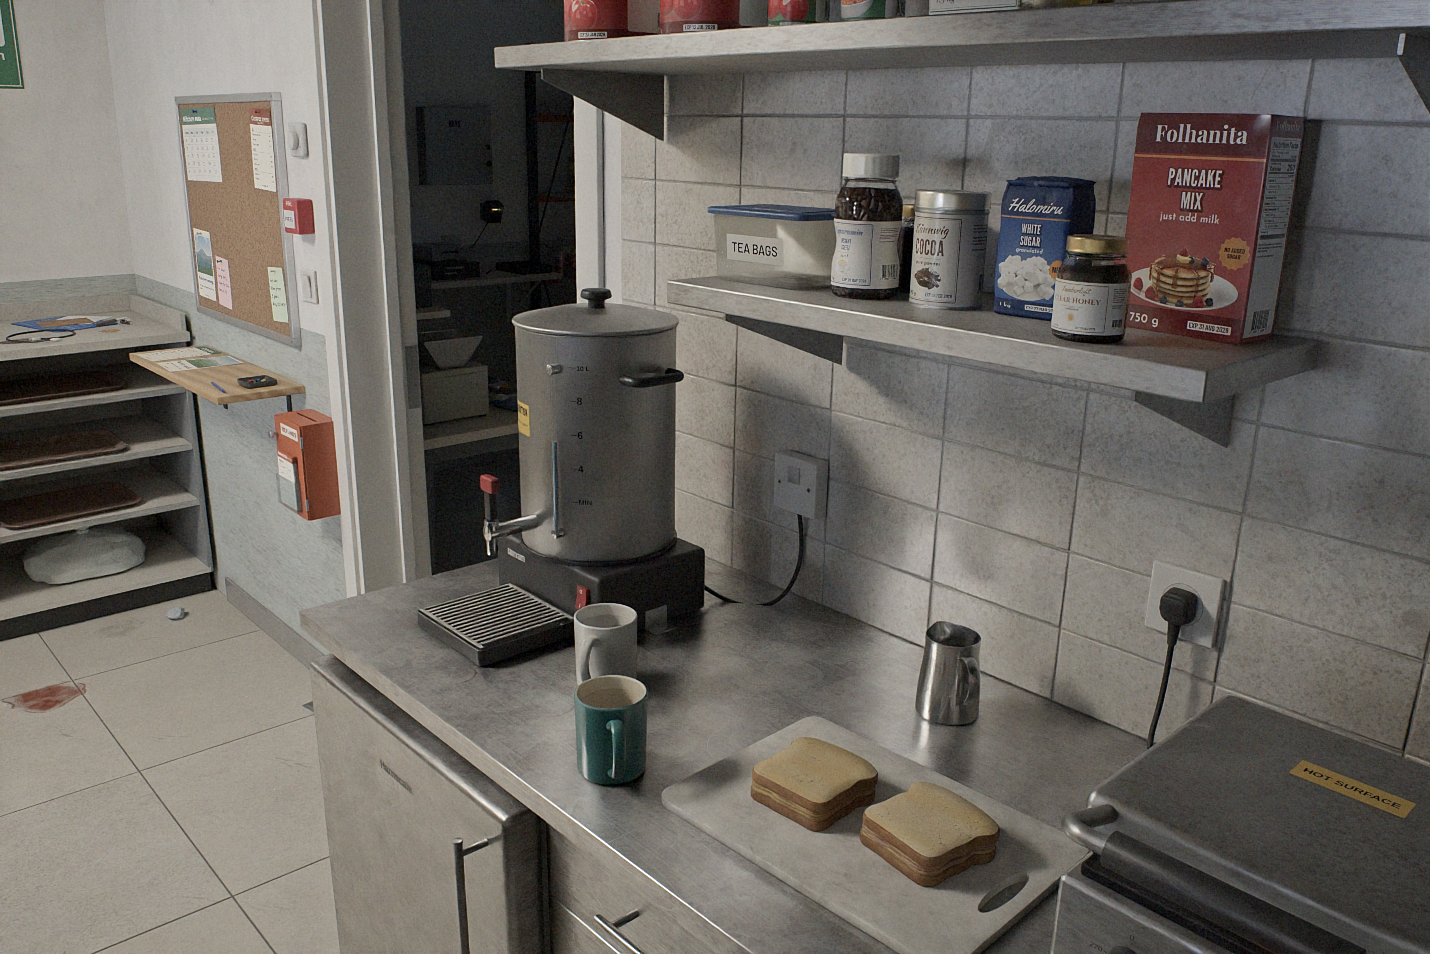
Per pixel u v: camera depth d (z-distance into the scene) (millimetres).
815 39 1195
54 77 3754
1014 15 1019
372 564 3033
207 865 2509
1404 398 1077
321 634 1613
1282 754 950
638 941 1202
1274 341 1104
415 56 4921
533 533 1623
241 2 2935
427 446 3170
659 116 1772
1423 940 726
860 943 1002
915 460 1541
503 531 1570
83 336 3554
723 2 1407
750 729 1364
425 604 1699
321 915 2361
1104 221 1274
